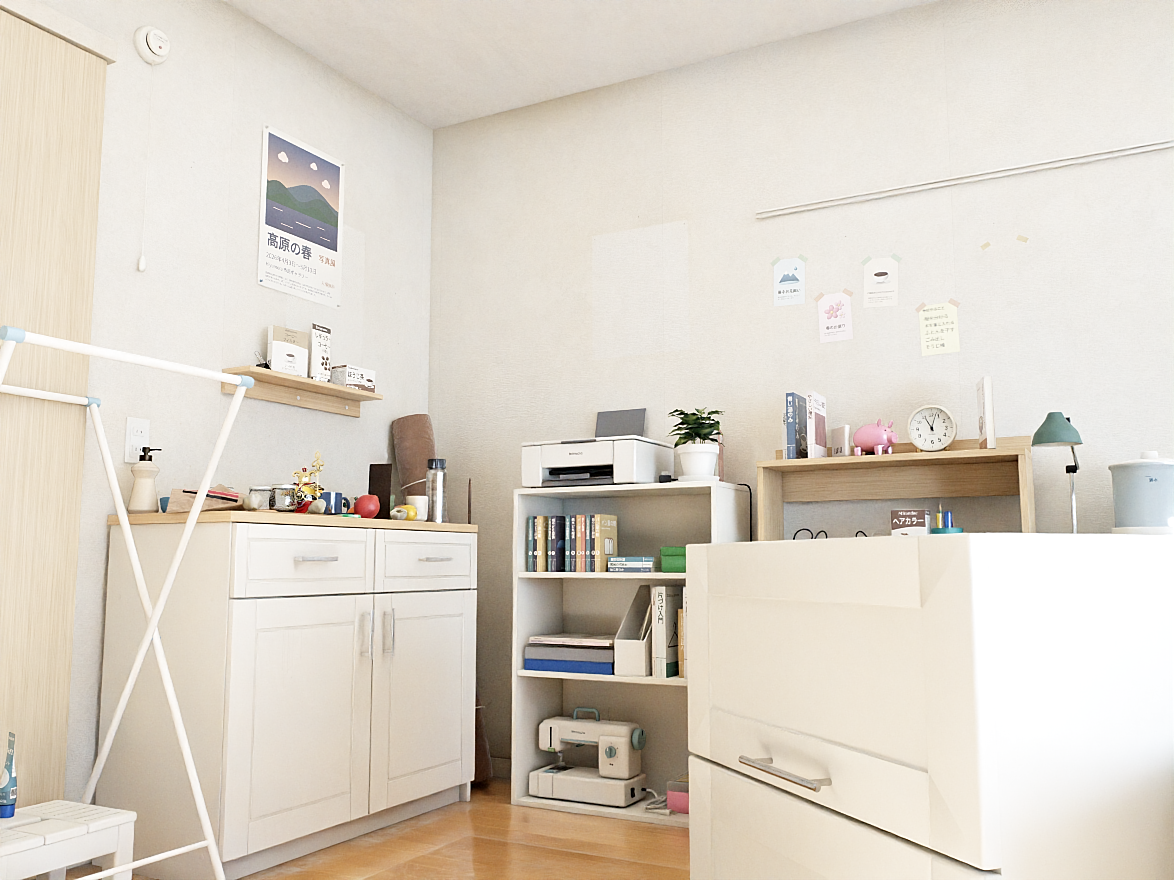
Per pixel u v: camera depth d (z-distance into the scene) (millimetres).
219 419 2883
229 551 2318
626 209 3428
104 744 2260
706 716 1762
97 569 2517
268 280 3076
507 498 3538
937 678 1199
